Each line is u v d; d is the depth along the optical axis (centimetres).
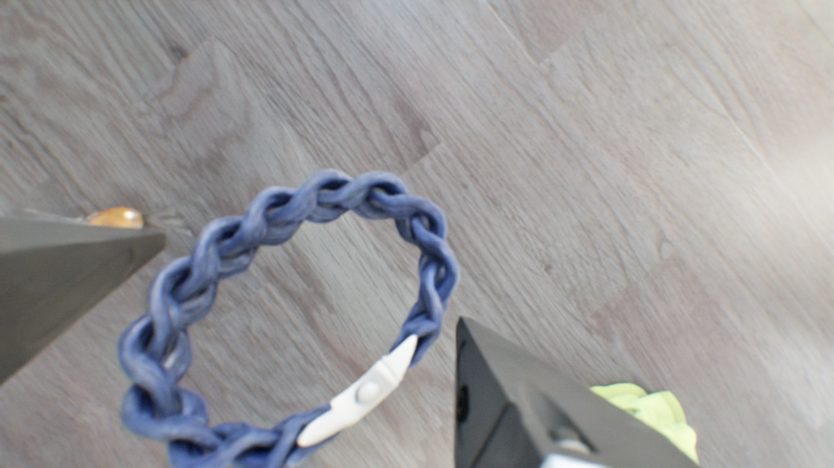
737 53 22.6
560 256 23.6
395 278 24.1
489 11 23.0
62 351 25.2
